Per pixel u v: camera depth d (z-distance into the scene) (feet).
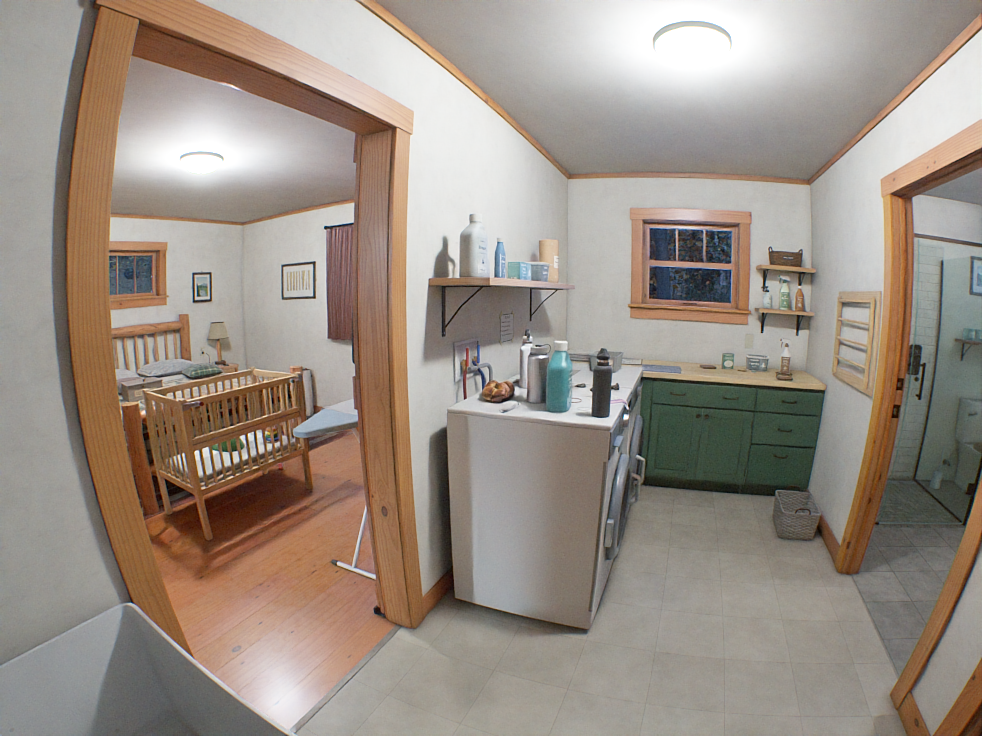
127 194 9.734
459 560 6.339
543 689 4.688
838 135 6.485
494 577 6.165
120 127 5.558
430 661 5.140
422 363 5.847
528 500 5.765
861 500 6.060
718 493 10.244
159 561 6.299
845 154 7.000
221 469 7.889
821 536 7.623
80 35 1.449
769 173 9.844
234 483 10.119
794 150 7.847
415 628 5.776
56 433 1.766
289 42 3.041
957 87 2.975
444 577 6.627
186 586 5.822
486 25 4.573
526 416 5.620
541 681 4.830
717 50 4.335
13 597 1.367
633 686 4.639
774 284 10.601
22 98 1.270
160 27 1.891
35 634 1.440
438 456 6.397
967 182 6.600
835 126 6.135
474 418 5.863
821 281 9.310
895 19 2.864
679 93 6.207
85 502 1.923
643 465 7.832
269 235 16.760
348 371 16.060
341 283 15.060
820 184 8.869
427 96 5.254
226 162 8.959
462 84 6.068
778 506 8.209
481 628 5.885
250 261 17.413
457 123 6.084
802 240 10.112
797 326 10.506
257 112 6.494
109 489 2.055
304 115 7.016
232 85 3.009
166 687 2.064
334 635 5.435
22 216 1.452
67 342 1.828
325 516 9.005
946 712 2.410
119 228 11.798
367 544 8.051
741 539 8.010
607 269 12.218
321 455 12.629
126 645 1.934
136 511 2.235
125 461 2.183
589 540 5.540
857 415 6.809
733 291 11.262
